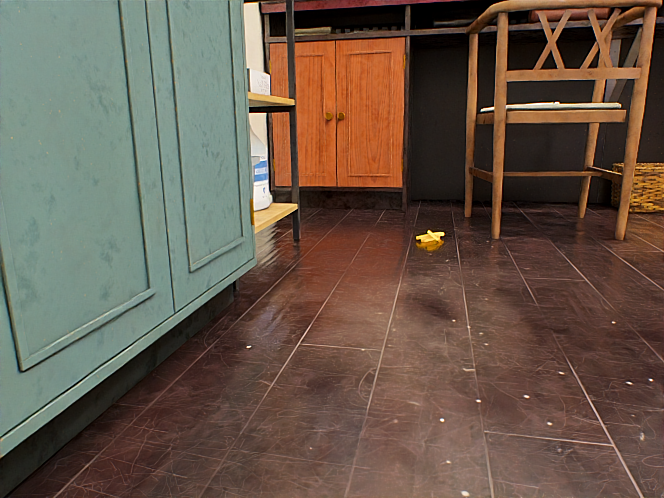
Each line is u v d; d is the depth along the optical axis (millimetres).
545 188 2474
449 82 2451
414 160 2573
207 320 1002
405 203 2278
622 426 646
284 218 2149
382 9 2354
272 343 908
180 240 765
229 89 921
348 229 1903
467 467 572
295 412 687
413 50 2403
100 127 575
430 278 1281
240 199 985
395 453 599
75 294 545
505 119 1634
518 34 2104
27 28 469
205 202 843
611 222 1972
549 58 2336
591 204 2415
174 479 559
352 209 2359
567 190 2456
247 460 589
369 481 552
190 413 688
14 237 463
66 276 531
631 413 675
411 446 611
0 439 457
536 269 1348
